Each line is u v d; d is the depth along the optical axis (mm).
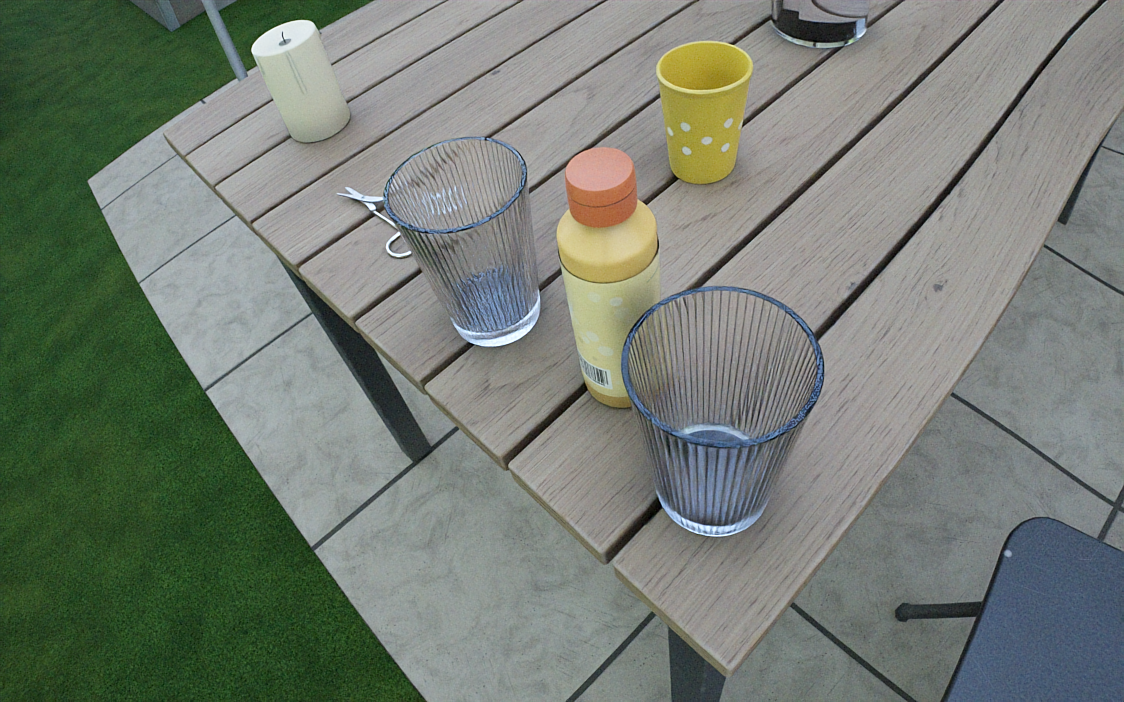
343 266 555
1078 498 1058
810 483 389
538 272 522
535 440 430
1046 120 560
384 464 1303
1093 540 595
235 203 631
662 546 378
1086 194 1494
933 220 501
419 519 1222
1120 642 541
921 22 679
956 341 433
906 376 423
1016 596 580
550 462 419
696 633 347
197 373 1513
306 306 1596
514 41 745
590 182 314
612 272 337
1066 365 1223
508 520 1198
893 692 937
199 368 1521
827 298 469
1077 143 537
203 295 1672
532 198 577
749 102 619
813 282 479
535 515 1197
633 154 595
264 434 1385
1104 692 522
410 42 778
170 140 731
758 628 344
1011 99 584
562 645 1057
